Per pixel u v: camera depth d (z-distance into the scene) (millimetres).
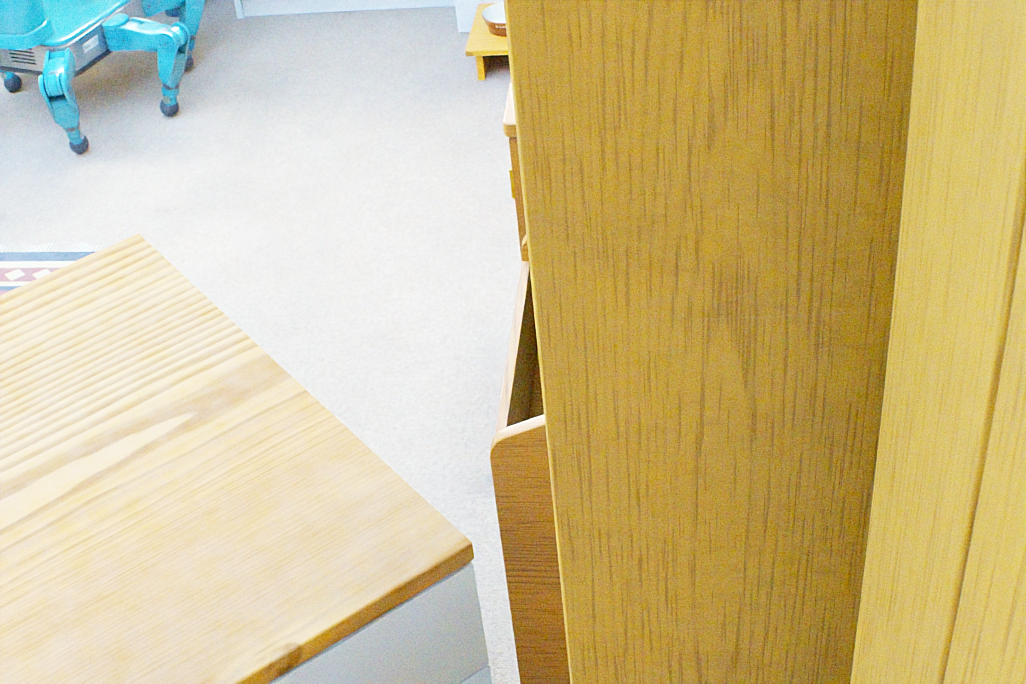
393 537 1093
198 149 3218
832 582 626
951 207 323
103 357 1310
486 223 2866
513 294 2665
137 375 1283
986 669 300
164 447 1200
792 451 578
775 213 506
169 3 3402
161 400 1251
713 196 504
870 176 493
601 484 599
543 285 536
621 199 508
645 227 515
